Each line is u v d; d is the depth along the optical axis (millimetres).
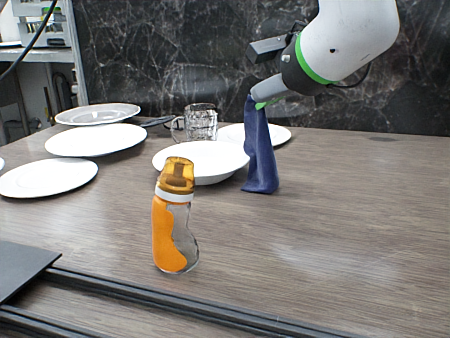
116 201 858
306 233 711
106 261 658
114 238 722
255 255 656
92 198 876
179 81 1382
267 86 728
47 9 1886
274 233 715
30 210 836
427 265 614
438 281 579
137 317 537
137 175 983
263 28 1216
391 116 1178
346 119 1228
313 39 608
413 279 585
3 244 669
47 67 2506
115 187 924
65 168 1022
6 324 524
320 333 472
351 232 708
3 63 2433
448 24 1044
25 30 1937
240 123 1359
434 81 1105
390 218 746
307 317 525
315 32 603
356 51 569
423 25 1065
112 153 1137
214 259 651
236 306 519
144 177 970
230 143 1035
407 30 1083
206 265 637
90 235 735
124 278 615
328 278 595
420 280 582
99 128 1241
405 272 600
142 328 519
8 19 2210
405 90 1139
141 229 747
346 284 581
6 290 559
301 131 1251
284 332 483
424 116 1147
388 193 839
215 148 1034
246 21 1226
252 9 1207
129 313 545
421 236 687
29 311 557
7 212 832
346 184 888
